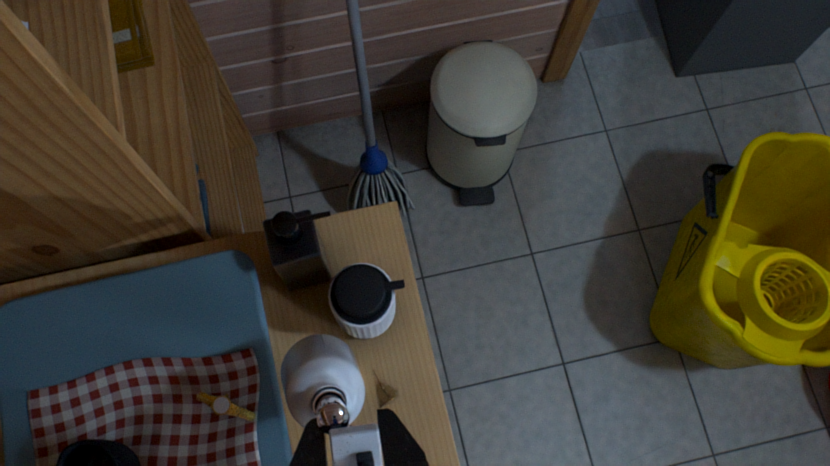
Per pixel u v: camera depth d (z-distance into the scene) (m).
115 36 1.099
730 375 1.826
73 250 0.940
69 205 0.807
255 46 1.584
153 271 0.858
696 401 1.807
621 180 1.969
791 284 1.494
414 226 1.927
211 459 0.800
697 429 1.789
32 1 0.773
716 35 1.855
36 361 0.828
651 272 1.898
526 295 1.878
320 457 0.593
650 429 1.788
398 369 0.913
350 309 0.798
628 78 2.054
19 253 0.908
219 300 0.850
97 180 0.764
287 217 0.767
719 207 1.599
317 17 1.539
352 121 2.009
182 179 1.061
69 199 0.793
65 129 0.653
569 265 1.901
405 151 1.986
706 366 1.832
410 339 0.924
